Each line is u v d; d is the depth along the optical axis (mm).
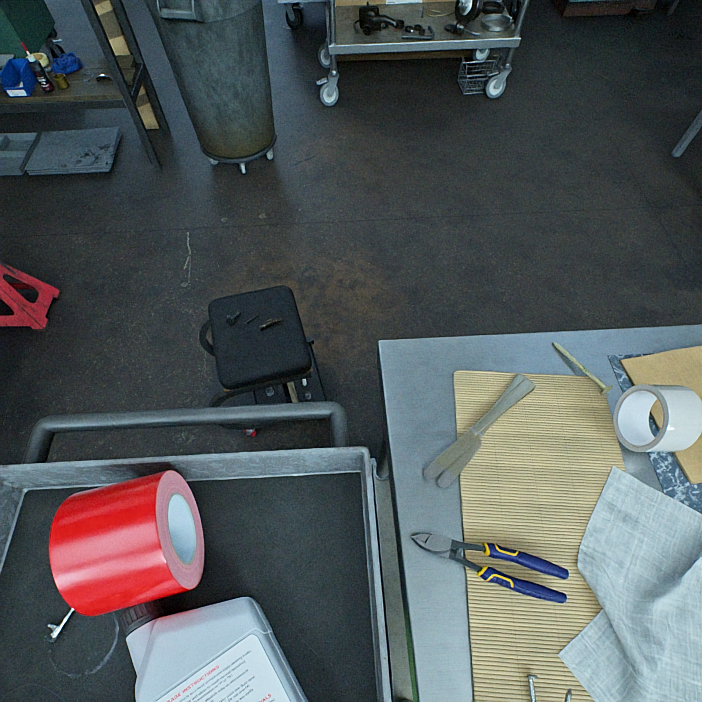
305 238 1998
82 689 421
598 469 547
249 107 1931
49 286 1802
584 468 548
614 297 1808
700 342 642
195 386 1627
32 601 458
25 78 1893
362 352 1691
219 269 1912
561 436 569
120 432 1540
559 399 595
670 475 545
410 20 2367
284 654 432
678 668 444
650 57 2739
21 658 434
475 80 2634
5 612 454
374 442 1510
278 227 2036
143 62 2095
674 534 510
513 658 451
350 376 1640
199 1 1543
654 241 1961
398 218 2055
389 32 2304
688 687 438
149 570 363
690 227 2001
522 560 475
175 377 1647
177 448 1508
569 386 605
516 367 625
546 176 2190
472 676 446
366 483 444
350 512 499
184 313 1796
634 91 2554
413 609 477
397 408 596
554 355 634
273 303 1280
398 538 523
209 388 1622
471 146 2318
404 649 949
